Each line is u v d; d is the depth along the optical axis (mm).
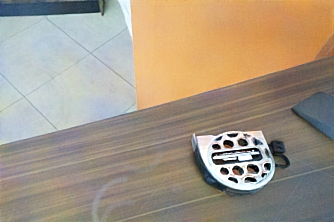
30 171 272
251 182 227
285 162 259
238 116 290
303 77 310
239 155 235
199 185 252
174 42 825
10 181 267
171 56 879
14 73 1842
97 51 1910
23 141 291
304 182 248
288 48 544
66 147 284
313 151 263
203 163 241
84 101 1683
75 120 1610
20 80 1806
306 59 528
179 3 719
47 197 256
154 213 241
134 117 299
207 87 813
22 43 1993
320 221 231
